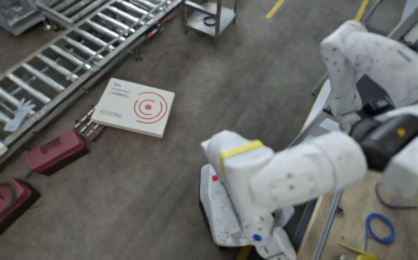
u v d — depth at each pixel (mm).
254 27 2732
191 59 2418
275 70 2410
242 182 365
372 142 342
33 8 2222
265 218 673
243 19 2795
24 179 1718
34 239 1528
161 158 1866
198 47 2511
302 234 1484
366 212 916
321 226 881
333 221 892
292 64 2468
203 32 2451
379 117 437
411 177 300
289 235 1637
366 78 1316
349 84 691
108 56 1991
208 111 2112
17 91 1898
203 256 1542
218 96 2202
